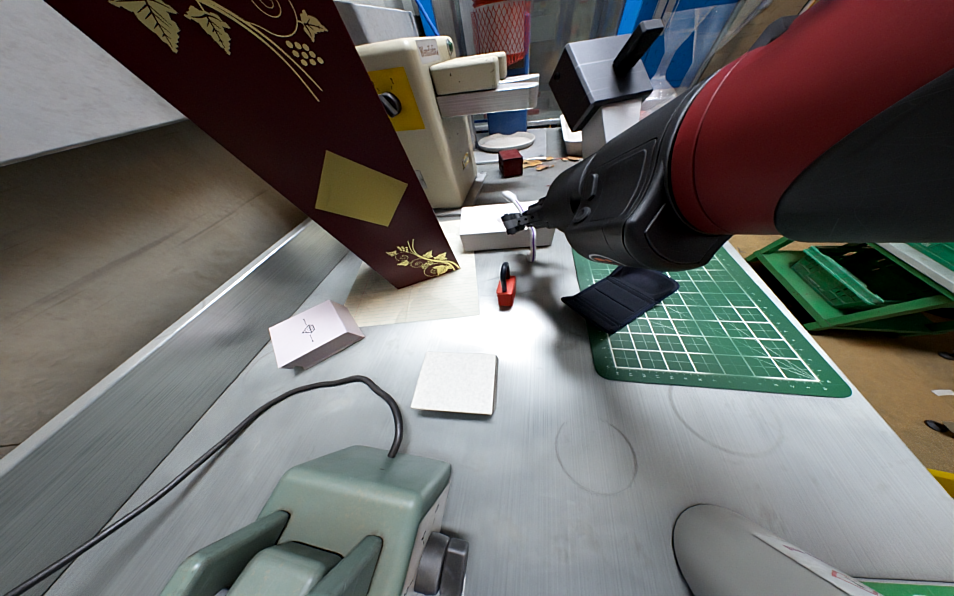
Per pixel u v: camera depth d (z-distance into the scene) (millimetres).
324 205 185
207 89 114
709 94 67
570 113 126
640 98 118
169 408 213
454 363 208
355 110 142
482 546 155
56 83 155
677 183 80
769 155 57
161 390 207
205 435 223
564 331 257
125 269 205
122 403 187
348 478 133
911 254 698
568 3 922
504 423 202
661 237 91
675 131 76
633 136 94
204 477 199
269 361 273
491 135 724
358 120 147
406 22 540
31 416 170
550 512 162
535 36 733
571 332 256
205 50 104
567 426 196
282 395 236
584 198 120
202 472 202
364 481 132
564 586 140
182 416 221
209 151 251
